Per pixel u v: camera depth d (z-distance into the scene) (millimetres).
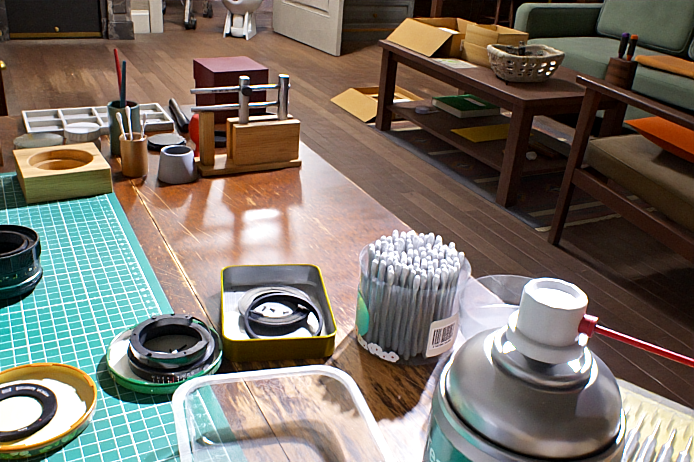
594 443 211
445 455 228
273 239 695
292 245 686
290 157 881
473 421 218
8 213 697
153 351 507
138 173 811
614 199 2178
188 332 518
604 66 3435
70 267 610
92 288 581
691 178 2111
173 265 633
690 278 2302
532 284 221
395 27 5794
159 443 427
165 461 414
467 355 232
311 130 3443
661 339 1951
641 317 2052
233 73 1001
